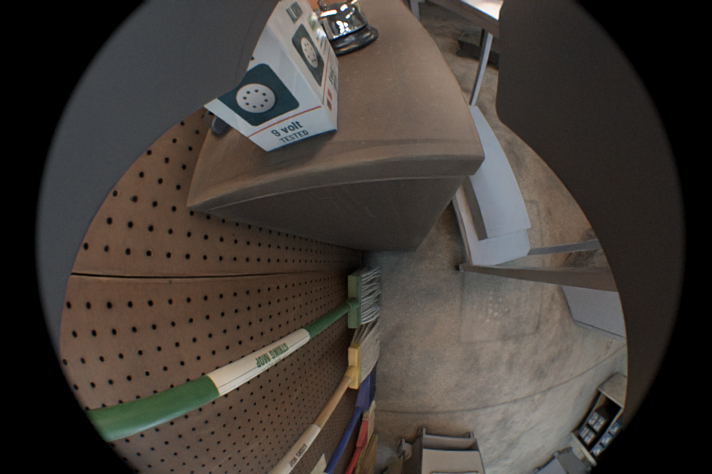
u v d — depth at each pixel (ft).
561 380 1.728
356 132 0.323
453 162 0.287
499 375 2.357
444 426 2.433
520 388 2.120
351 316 1.751
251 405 0.621
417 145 0.290
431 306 2.930
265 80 0.180
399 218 0.743
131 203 0.260
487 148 1.960
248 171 0.389
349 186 0.421
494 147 1.932
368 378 2.194
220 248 0.657
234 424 0.462
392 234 1.196
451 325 2.795
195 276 0.578
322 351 1.525
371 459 2.024
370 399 2.278
